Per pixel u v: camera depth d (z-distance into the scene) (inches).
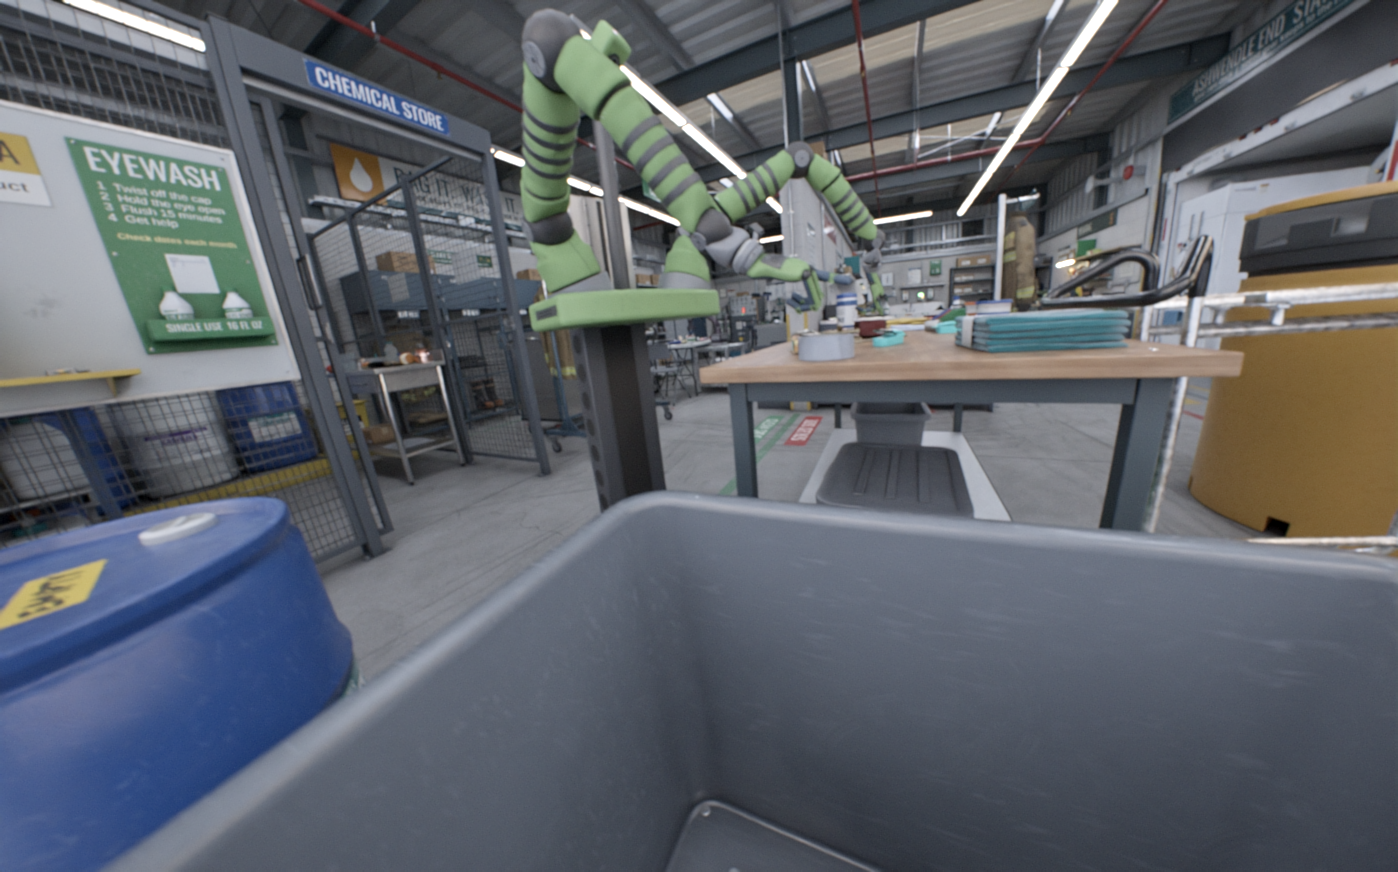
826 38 127.62
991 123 220.58
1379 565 10.10
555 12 20.57
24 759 10.11
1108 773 14.17
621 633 18.70
